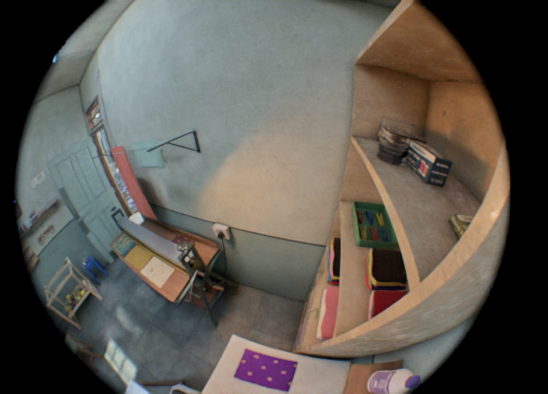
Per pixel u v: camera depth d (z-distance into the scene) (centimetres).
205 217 120.7
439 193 18.4
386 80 35.7
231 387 41.0
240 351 60.7
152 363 78.4
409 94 34.2
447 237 11.0
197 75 61.1
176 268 102.6
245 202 95.8
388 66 30.0
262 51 47.9
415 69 23.0
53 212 94.9
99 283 145.9
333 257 66.5
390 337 14.3
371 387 14.1
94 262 146.3
